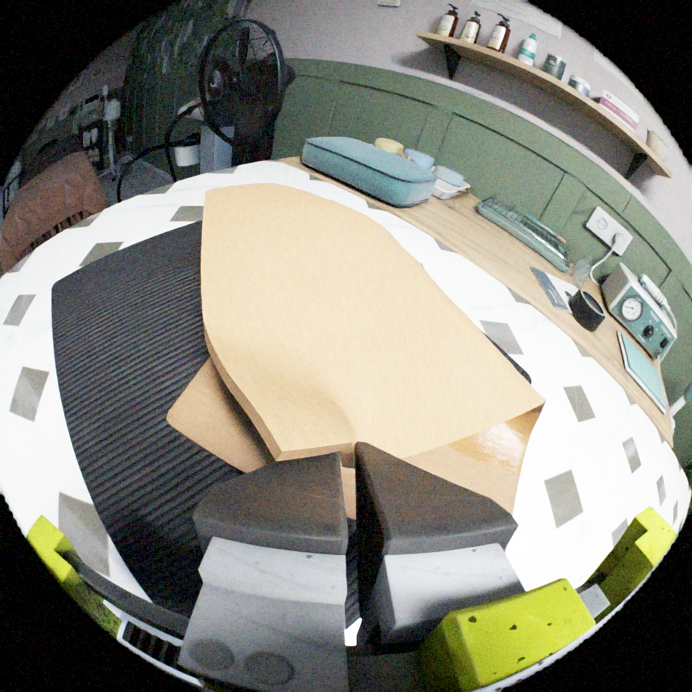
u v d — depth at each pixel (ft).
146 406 0.446
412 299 0.487
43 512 0.226
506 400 0.433
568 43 0.909
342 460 0.310
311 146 1.817
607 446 0.650
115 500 0.320
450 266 1.038
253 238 0.482
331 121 3.162
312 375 0.378
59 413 0.370
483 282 1.031
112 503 0.314
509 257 1.779
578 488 0.538
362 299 0.468
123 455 0.374
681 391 1.829
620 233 1.844
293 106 3.298
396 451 0.382
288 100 3.271
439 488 0.196
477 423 0.409
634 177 1.458
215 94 1.833
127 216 0.827
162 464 0.392
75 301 0.529
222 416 0.459
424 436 0.395
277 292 0.435
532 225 2.508
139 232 0.777
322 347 0.419
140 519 0.319
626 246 1.850
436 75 2.118
